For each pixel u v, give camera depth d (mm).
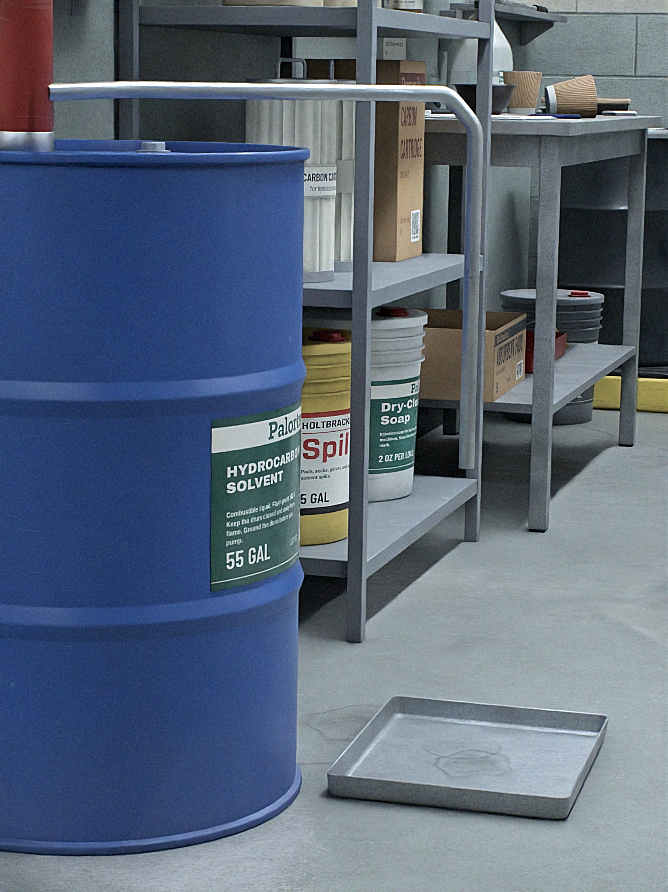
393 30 3806
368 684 3452
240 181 2614
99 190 2530
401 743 3135
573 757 3083
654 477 5333
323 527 3839
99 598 2618
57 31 3440
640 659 3630
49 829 2669
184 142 3050
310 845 2718
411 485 4331
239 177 2611
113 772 2660
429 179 5805
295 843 2724
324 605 3970
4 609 2627
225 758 2731
